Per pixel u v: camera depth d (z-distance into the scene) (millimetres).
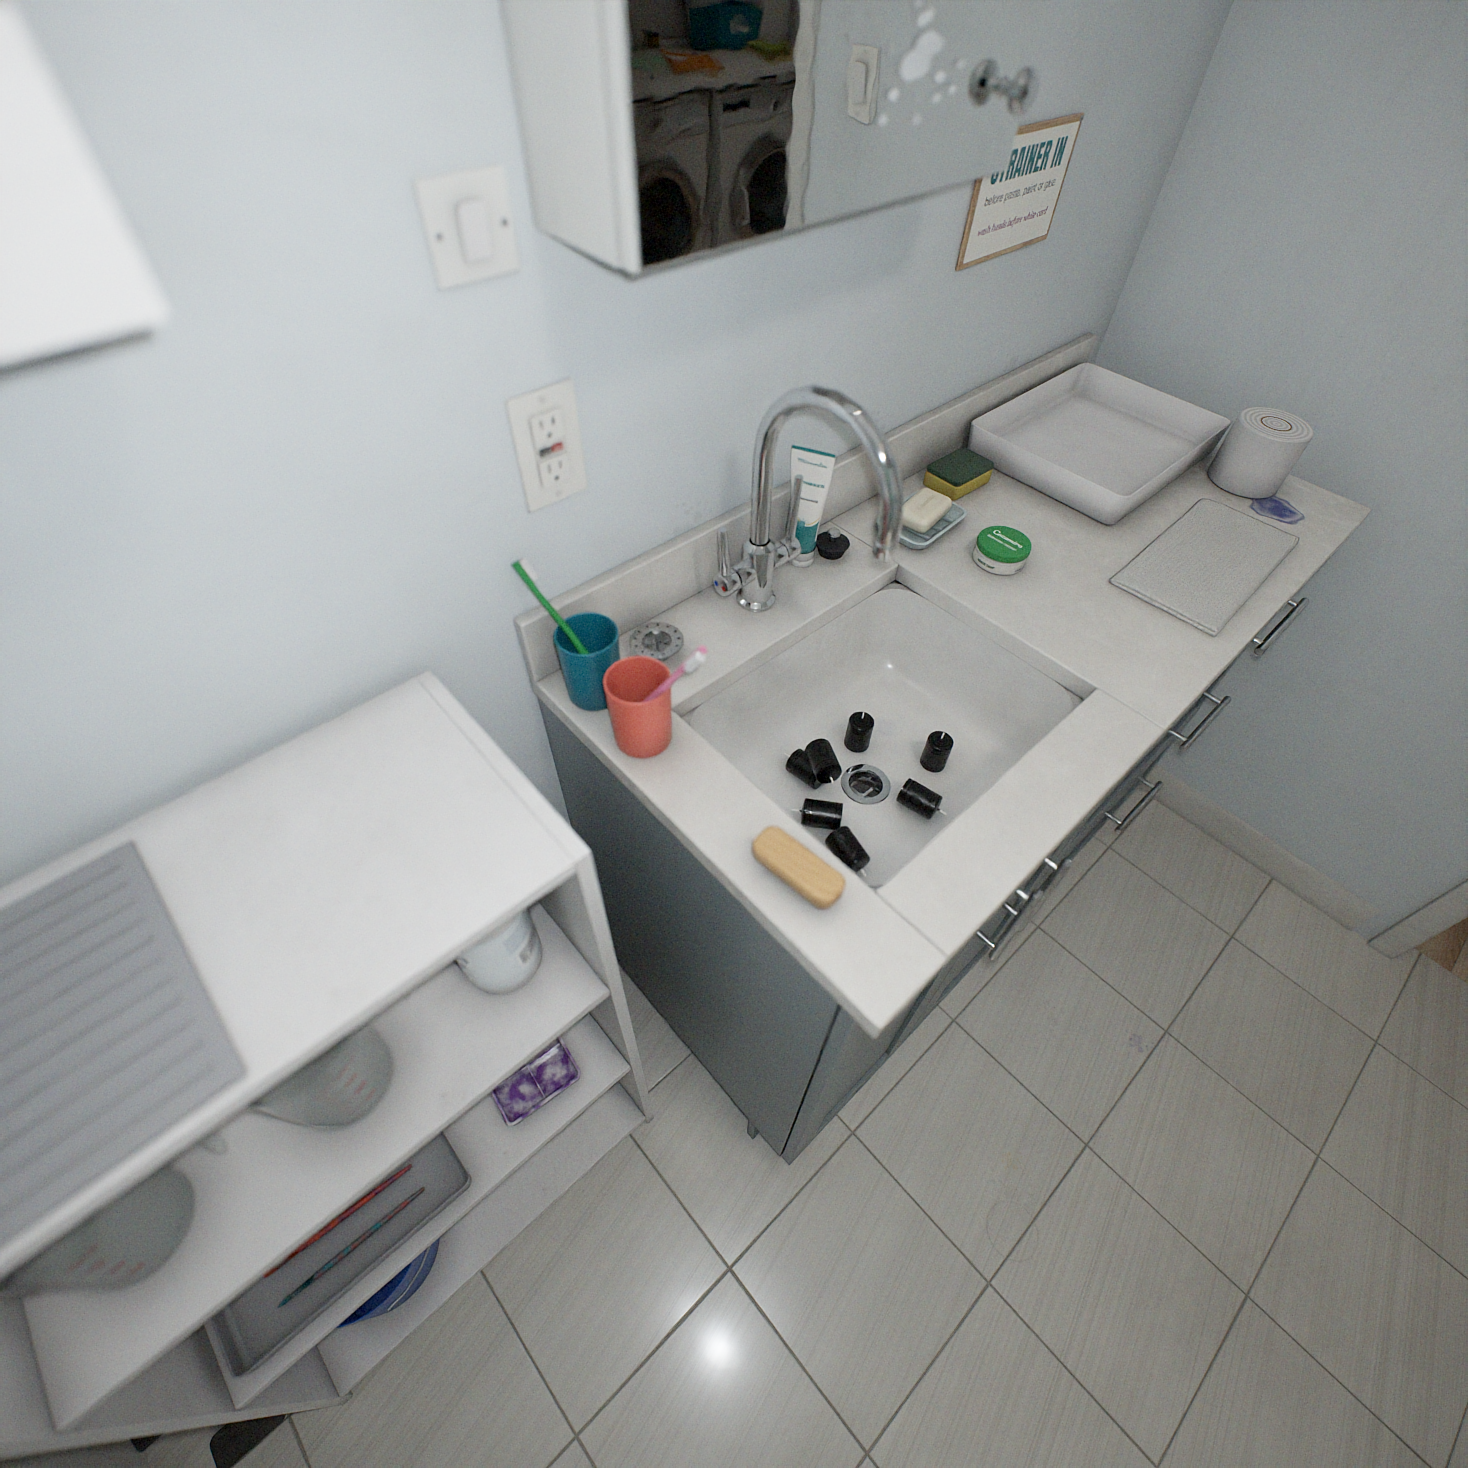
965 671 1041
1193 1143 1354
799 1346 1153
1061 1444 1088
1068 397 1361
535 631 819
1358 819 1506
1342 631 1355
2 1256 435
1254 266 1182
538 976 849
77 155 268
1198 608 976
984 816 768
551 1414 1093
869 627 1081
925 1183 1301
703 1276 1207
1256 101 1082
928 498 1071
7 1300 633
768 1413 1102
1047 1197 1293
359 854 616
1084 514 1127
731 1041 1070
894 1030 1152
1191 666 921
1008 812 772
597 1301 1181
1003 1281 1214
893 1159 1324
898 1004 641
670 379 765
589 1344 1147
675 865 837
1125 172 1117
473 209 533
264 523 577
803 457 918
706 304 740
